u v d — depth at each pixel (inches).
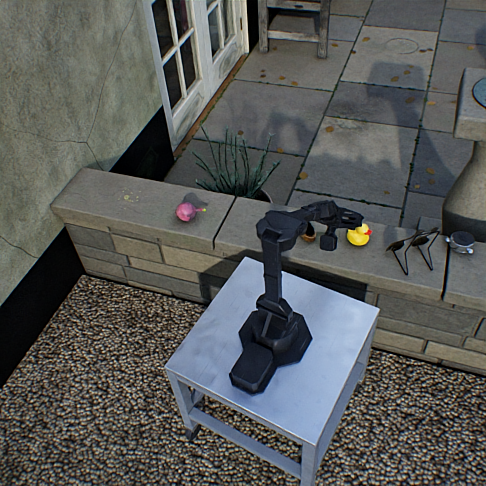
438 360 77.71
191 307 87.34
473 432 70.05
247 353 56.11
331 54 152.38
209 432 72.29
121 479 68.63
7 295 76.07
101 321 86.51
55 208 80.52
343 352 57.86
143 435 72.58
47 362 81.70
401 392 74.62
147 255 83.11
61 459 70.95
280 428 52.68
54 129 78.43
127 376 79.11
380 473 67.16
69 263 89.34
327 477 67.22
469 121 66.84
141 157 105.88
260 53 155.55
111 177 84.12
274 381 55.94
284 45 158.11
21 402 77.21
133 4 91.70
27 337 82.49
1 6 64.03
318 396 54.45
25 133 72.70
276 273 50.09
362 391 75.09
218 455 70.03
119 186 82.42
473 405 72.63
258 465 68.80
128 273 89.23
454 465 67.27
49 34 73.15
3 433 74.04
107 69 88.30
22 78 69.97
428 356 77.49
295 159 119.30
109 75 89.22
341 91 138.12
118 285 91.66
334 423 63.83
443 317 69.94
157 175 114.48
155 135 109.70
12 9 65.80
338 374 56.05
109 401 76.45
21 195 74.53
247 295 64.17
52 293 86.44
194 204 78.36
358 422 71.97
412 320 72.63
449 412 72.16
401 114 129.06
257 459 69.34
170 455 70.42
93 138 88.57
